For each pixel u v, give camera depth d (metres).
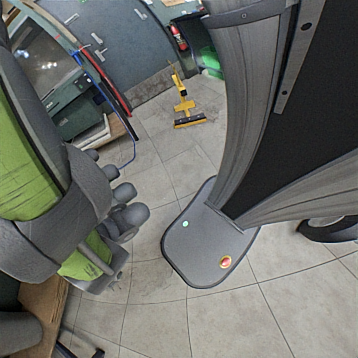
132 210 0.055
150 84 1.313
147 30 0.891
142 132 1.159
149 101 1.436
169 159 0.749
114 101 0.934
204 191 0.292
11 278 0.388
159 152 0.857
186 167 0.606
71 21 0.969
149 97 1.423
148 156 0.914
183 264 0.146
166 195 0.598
